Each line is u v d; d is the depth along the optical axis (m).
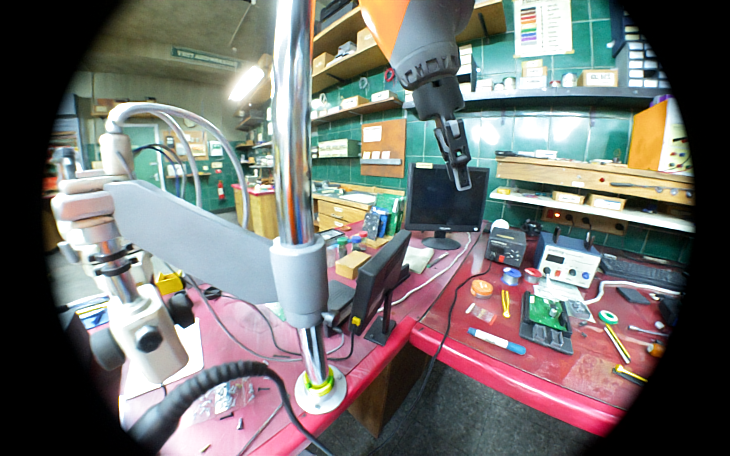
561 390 0.193
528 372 0.237
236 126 3.815
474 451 0.514
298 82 0.127
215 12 1.491
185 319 0.168
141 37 1.478
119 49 1.364
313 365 0.199
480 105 1.007
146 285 0.155
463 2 0.188
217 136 0.178
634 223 0.615
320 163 2.251
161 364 0.126
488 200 1.136
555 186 0.864
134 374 0.181
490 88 0.901
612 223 0.671
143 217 0.111
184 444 0.128
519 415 0.615
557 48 0.693
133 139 2.472
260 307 0.395
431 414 0.691
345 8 1.196
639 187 0.392
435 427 0.632
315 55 1.712
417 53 0.213
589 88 0.571
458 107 0.245
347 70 1.553
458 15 0.202
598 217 0.715
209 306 0.176
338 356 0.294
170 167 2.907
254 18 1.726
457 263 0.625
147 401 0.157
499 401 0.701
